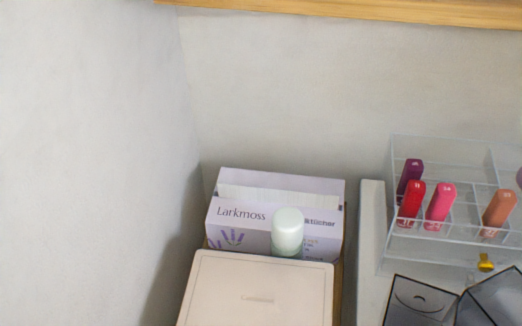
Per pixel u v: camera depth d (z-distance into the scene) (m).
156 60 0.577
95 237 0.467
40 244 0.373
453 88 0.641
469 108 0.661
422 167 0.548
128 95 0.507
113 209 0.502
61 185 0.394
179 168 0.723
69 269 0.423
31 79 0.338
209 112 0.752
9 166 0.325
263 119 0.743
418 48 0.606
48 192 0.376
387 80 0.650
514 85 0.622
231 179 0.762
